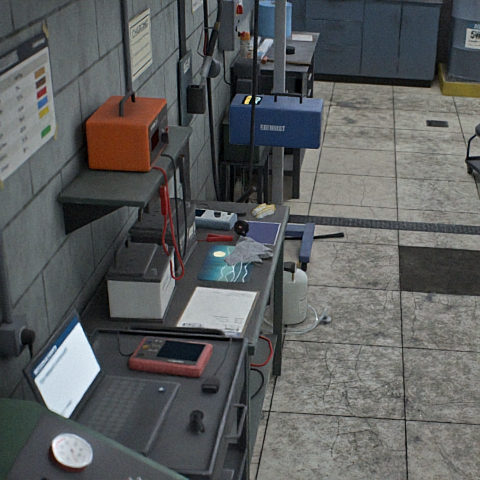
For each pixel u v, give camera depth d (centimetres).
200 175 482.6
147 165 270.7
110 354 249.8
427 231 563.2
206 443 216.3
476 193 629.1
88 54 277.3
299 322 450.4
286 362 415.9
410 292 486.8
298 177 595.1
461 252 538.6
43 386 206.9
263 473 343.5
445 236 558.0
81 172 271.0
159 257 284.6
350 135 733.6
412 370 415.7
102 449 185.2
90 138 266.9
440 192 626.9
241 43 558.8
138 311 276.8
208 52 418.7
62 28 252.5
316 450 358.1
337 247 534.3
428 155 698.5
